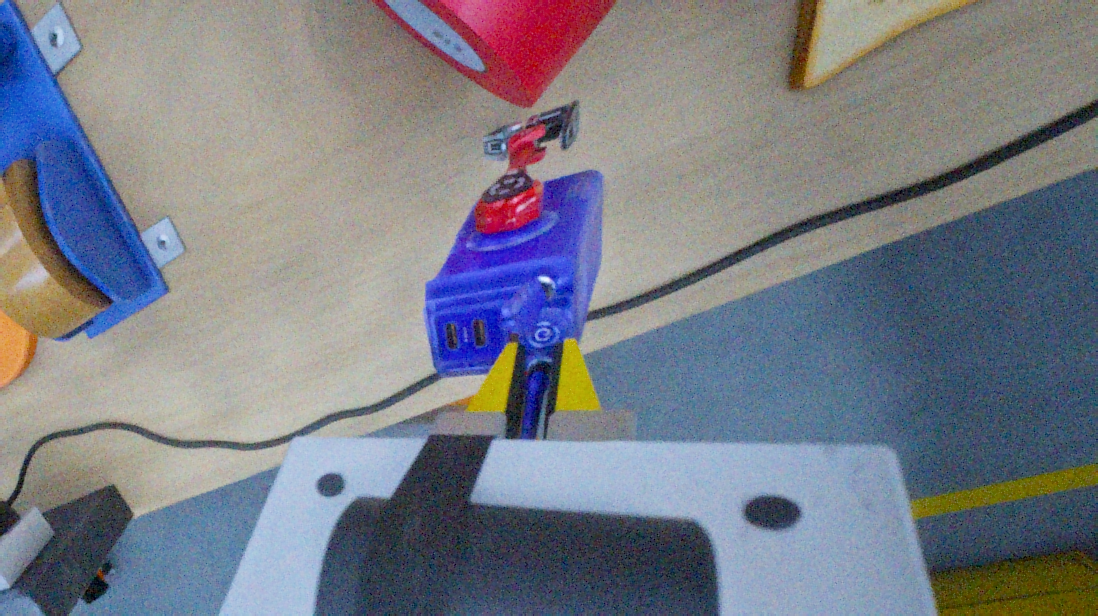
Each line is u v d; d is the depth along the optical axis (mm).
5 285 375
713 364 1103
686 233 359
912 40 291
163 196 433
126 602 1993
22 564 512
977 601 1119
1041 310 932
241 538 1683
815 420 1107
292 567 113
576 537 77
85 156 422
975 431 1046
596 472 99
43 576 480
